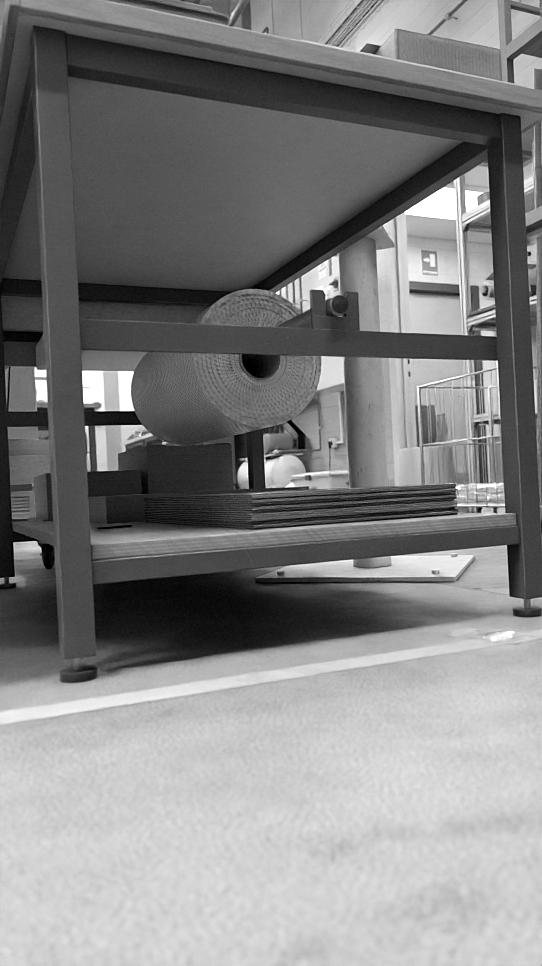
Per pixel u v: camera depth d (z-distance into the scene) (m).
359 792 0.572
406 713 0.760
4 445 2.005
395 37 1.212
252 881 0.450
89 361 2.542
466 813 0.527
